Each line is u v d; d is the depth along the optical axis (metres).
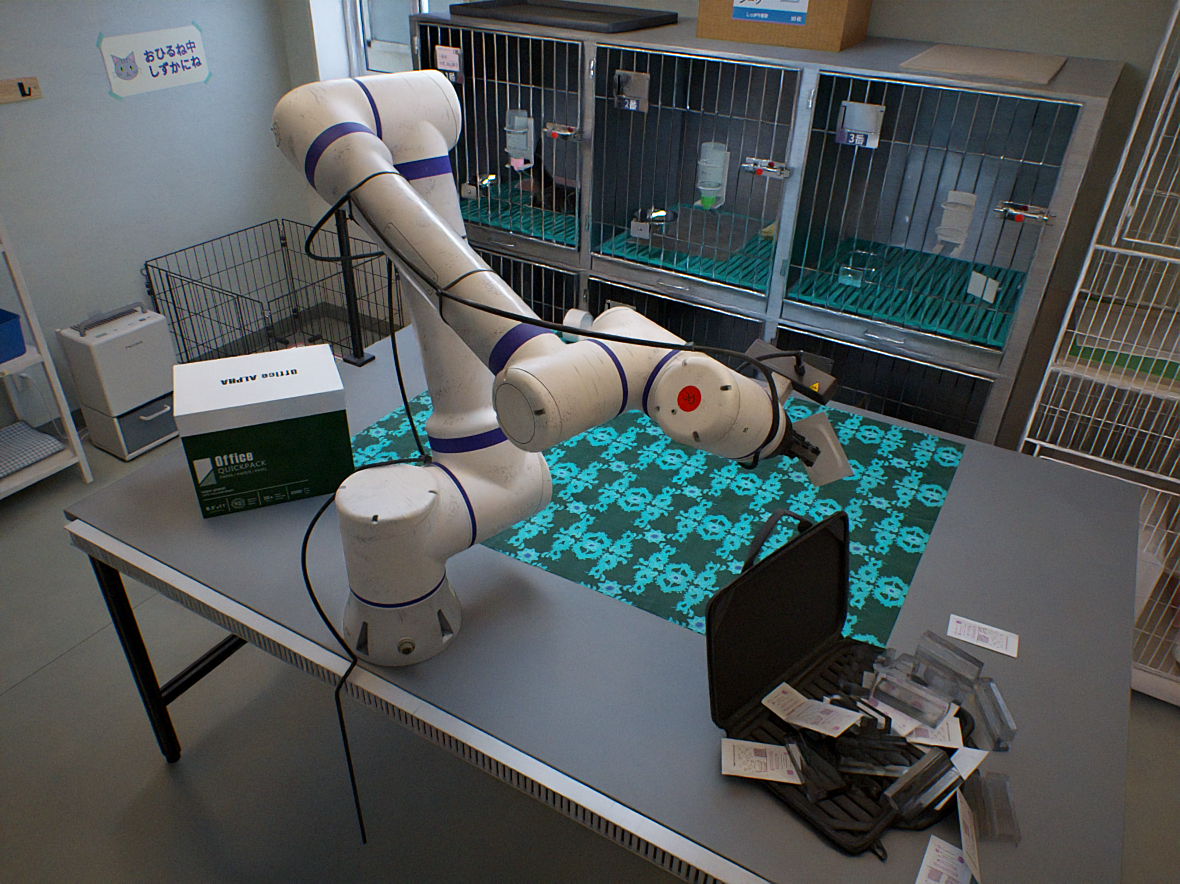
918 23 2.442
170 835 1.970
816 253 2.573
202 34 3.365
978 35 2.381
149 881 1.878
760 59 2.098
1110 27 2.224
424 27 2.581
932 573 1.637
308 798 2.062
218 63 3.460
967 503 1.835
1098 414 2.671
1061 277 2.549
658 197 2.937
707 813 1.190
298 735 2.214
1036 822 1.196
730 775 1.243
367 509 1.283
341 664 1.400
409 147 1.246
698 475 1.889
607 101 2.461
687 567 1.627
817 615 1.411
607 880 1.915
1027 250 2.541
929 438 2.054
